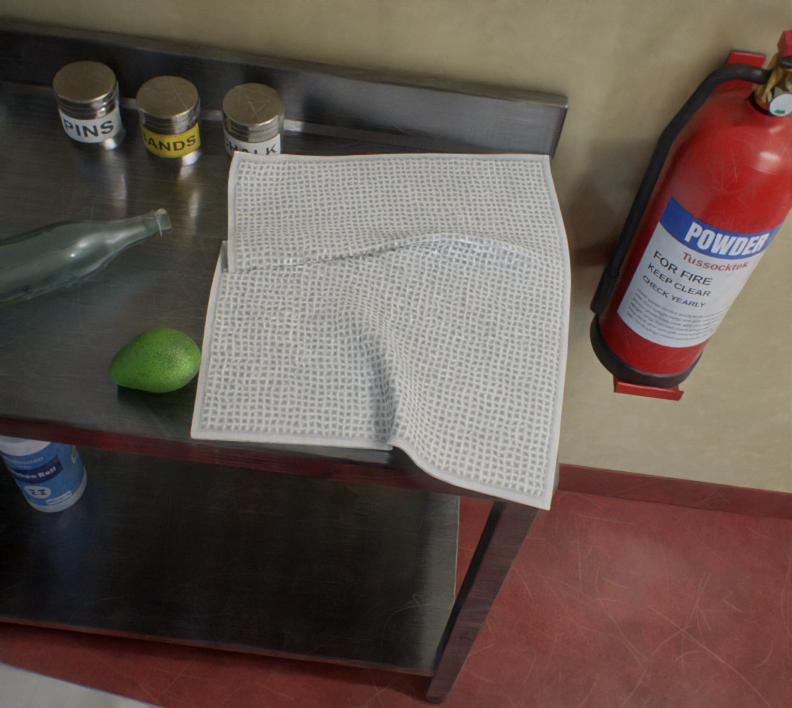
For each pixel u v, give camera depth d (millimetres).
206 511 1474
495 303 914
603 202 1132
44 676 724
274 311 883
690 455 1609
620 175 1093
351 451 805
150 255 914
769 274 1208
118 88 970
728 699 1553
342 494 1514
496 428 828
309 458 800
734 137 865
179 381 791
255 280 903
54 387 816
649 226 989
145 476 1501
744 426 1515
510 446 819
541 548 1683
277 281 905
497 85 1004
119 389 820
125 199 955
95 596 1378
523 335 892
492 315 904
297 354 856
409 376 836
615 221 1157
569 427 1573
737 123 870
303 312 885
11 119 1009
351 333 862
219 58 979
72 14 984
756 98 859
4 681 719
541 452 818
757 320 1288
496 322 900
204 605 1385
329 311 884
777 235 1148
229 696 1483
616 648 1587
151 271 902
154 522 1456
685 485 1692
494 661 1554
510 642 1576
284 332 869
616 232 1173
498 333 892
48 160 977
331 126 1038
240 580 1413
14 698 713
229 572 1419
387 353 834
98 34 983
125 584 1393
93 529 1440
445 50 974
